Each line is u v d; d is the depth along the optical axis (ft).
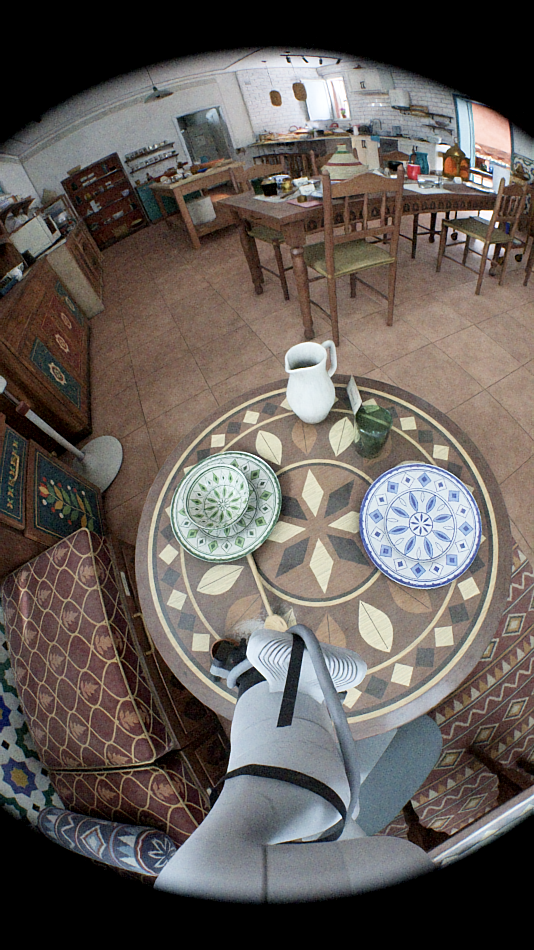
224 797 0.266
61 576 2.436
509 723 1.974
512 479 3.324
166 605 1.769
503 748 1.825
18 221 5.592
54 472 3.314
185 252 9.090
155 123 8.436
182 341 6.054
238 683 0.788
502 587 1.389
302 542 1.794
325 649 0.633
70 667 2.002
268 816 0.259
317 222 3.384
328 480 1.943
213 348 5.680
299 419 2.210
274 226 3.720
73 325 6.206
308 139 8.234
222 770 2.093
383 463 1.916
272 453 2.122
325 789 0.290
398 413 2.065
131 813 1.272
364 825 1.284
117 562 2.840
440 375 4.320
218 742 2.437
